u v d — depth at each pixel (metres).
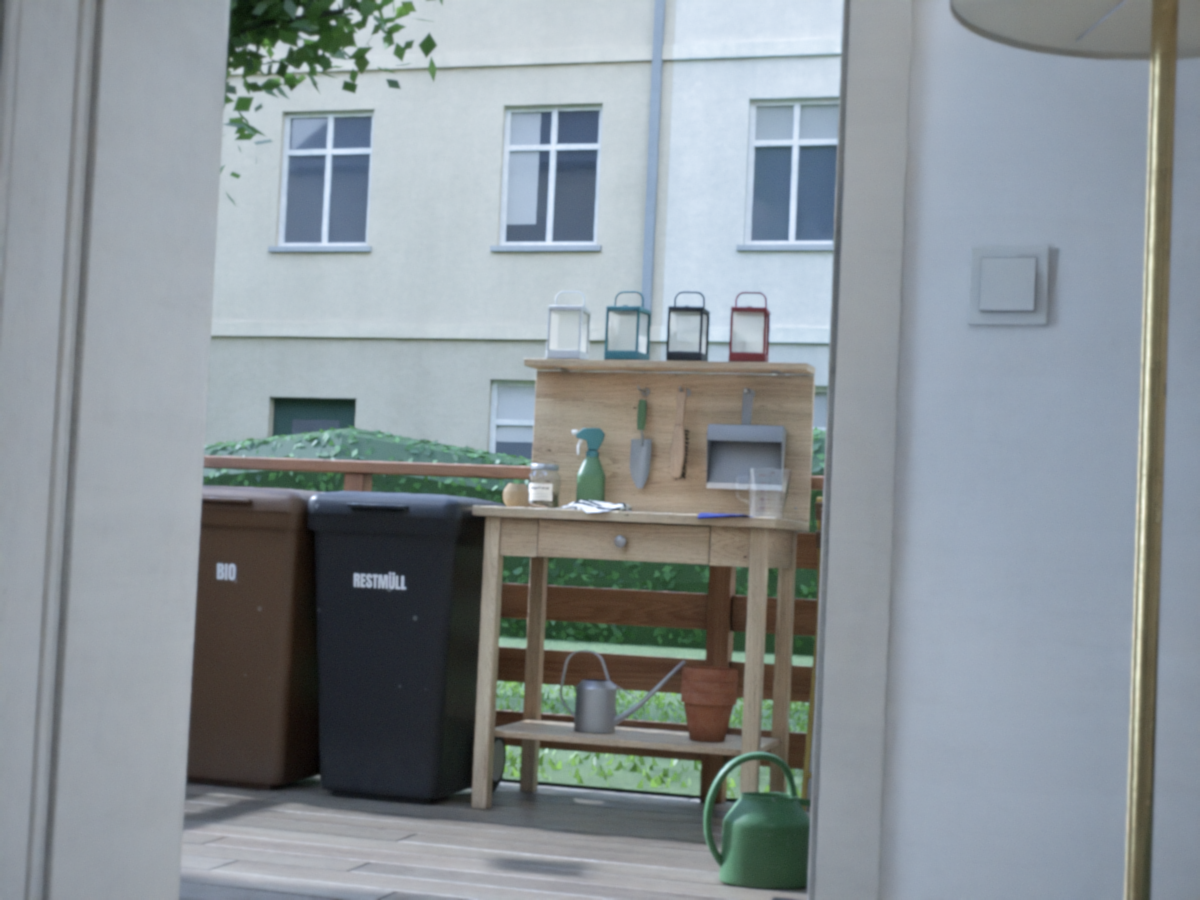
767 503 5.475
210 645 5.381
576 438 5.661
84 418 2.196
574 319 5.578
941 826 1.859
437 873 4.160
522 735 5.207
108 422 2.247
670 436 5.574
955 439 1.878
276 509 5.290
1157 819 1.799
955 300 1.887
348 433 14.960
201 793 5.236
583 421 5.658
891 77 1.905
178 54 2.381
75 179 2.185
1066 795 1.825
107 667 2.262
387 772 5.222
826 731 1.883
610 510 5.124
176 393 2.402
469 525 5.233
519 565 14.345
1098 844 1.814
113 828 2.286
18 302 2.062
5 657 2.058
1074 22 1.723
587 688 5.279
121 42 2.250
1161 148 1.532
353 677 5.249
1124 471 1.828
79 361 2.191
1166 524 1.813
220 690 5.374
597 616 5.671
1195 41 1.709
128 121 2.270
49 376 2.124
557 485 5.669
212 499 5.324
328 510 5.243
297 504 5.288
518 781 6.264
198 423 2.460
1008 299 1.855
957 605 1.867
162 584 2.382
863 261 1.902
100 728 2.250
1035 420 1.856
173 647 2.414
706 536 5.045
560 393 5.685
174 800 2.428
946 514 1.876
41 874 2.159
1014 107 1.881
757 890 4.136
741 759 4.221
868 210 1.904
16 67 2.050
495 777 5.498
